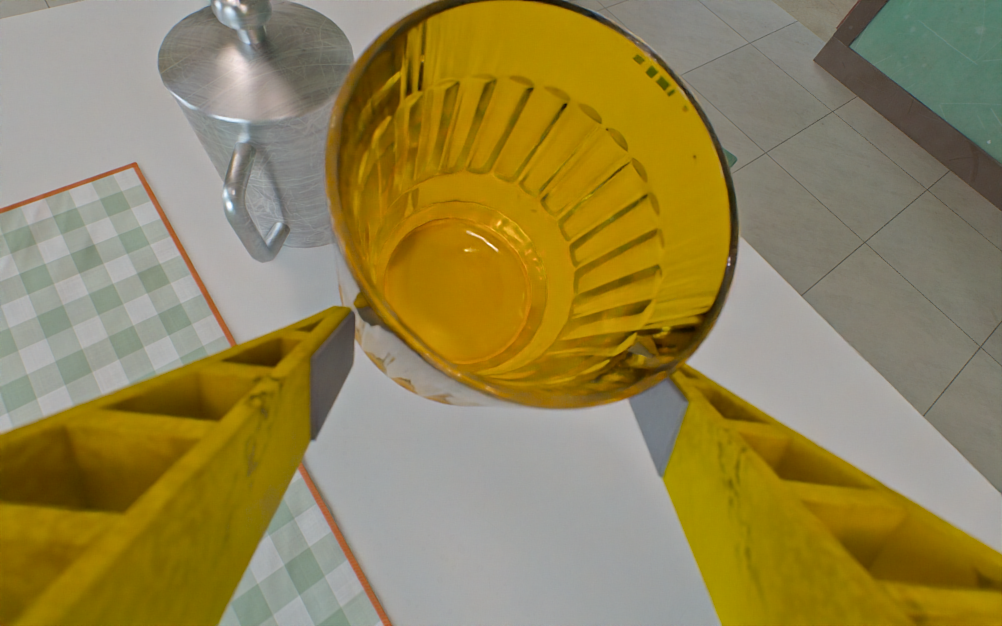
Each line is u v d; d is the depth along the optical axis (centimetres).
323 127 22.4
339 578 22.1
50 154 29.7
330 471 24.1
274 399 6.6
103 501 5.7
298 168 23.5
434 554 23.2
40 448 5.1
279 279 28.3
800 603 5.3
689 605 23.8
